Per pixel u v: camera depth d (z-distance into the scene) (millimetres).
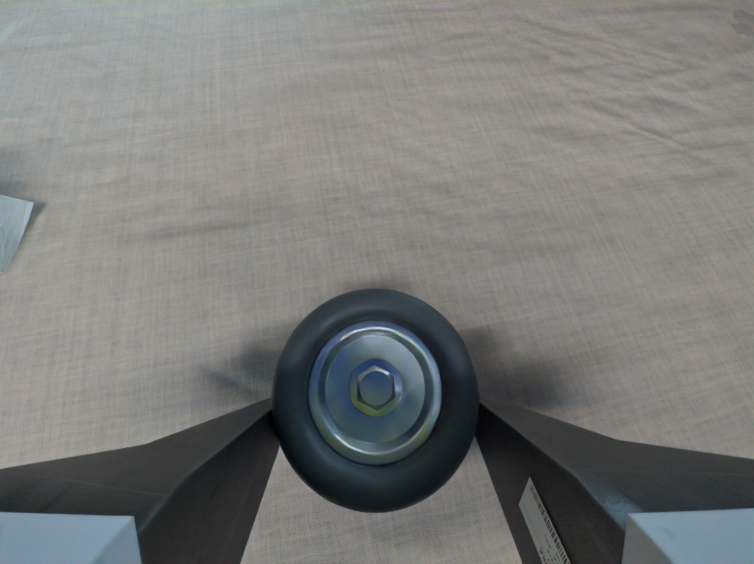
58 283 126
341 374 83
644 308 132
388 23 194
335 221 141
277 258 134
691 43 201
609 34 200
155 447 52
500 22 199
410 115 166
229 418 68
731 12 217
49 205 139
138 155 151
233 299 126
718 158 164
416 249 138
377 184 149
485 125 166
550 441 52
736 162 164
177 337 120
